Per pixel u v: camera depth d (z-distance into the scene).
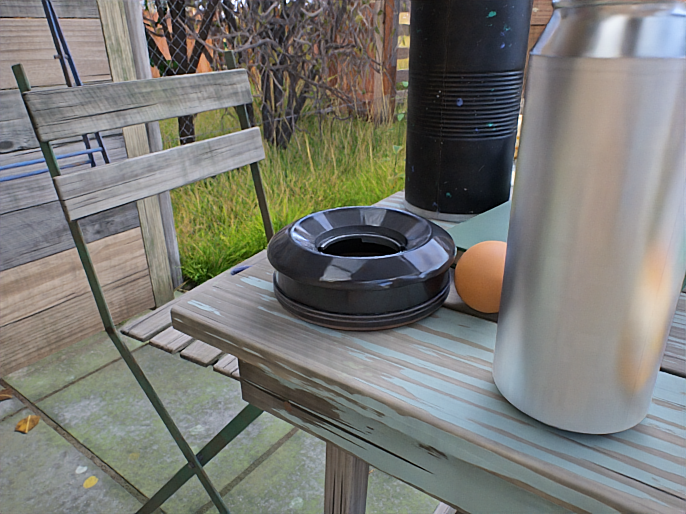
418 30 0.426
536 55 0.183
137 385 1.377
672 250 0.182
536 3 3.103
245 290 0.349
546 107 0.180
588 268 0.186
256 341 0.293
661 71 0.157
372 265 0.287
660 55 0.155
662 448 0.215
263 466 1.117
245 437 1.195
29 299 1.386
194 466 0.777
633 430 0.224
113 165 0.741
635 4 0.158
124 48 1.437
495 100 0.423
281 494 1.050
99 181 0.724
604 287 0.186
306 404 0.322
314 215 0.360
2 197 1.278
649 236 0.177
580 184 0.177
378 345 0.286
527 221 0.199
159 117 0.804
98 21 1.367
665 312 0.195
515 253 0.210
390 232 0.357
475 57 0.408
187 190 2.919
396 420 0.245
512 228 0.212
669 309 0.196
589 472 0.204
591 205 0.178
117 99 0.744
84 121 0.704
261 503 1.031
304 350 0.283
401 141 3.852
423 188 0.467
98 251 1.510
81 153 1.243
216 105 0.901
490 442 0.220
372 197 2.455
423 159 0.458
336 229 0.360
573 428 0.212
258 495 1.049
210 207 2.616
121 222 1.546
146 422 1.248
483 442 0.221
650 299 0.188
